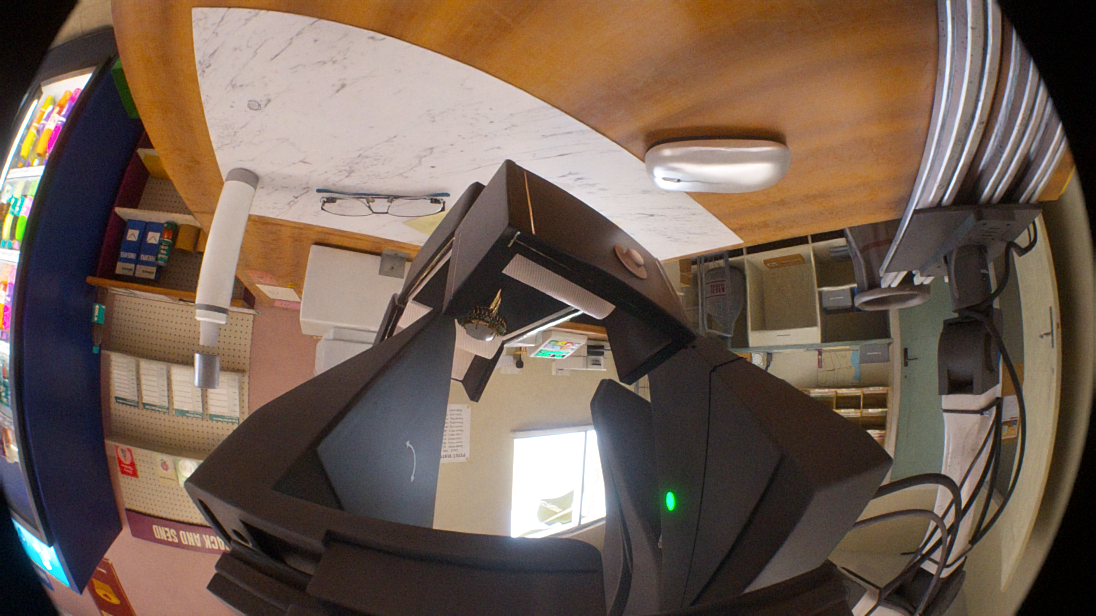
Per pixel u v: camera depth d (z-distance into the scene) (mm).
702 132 197
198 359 196
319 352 542
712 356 68
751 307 2584
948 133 72
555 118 201
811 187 227
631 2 107
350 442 50
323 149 219
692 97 165
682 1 100
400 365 70
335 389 56
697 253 434
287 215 333
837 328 2255
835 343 1916
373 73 151
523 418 1911
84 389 428
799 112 149
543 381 2015
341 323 446
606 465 129
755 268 2766
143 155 605
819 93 126
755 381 57
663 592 72
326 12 99
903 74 75
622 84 165
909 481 109
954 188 103
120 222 592
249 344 1095
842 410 1950
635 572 120
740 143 185
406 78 159
